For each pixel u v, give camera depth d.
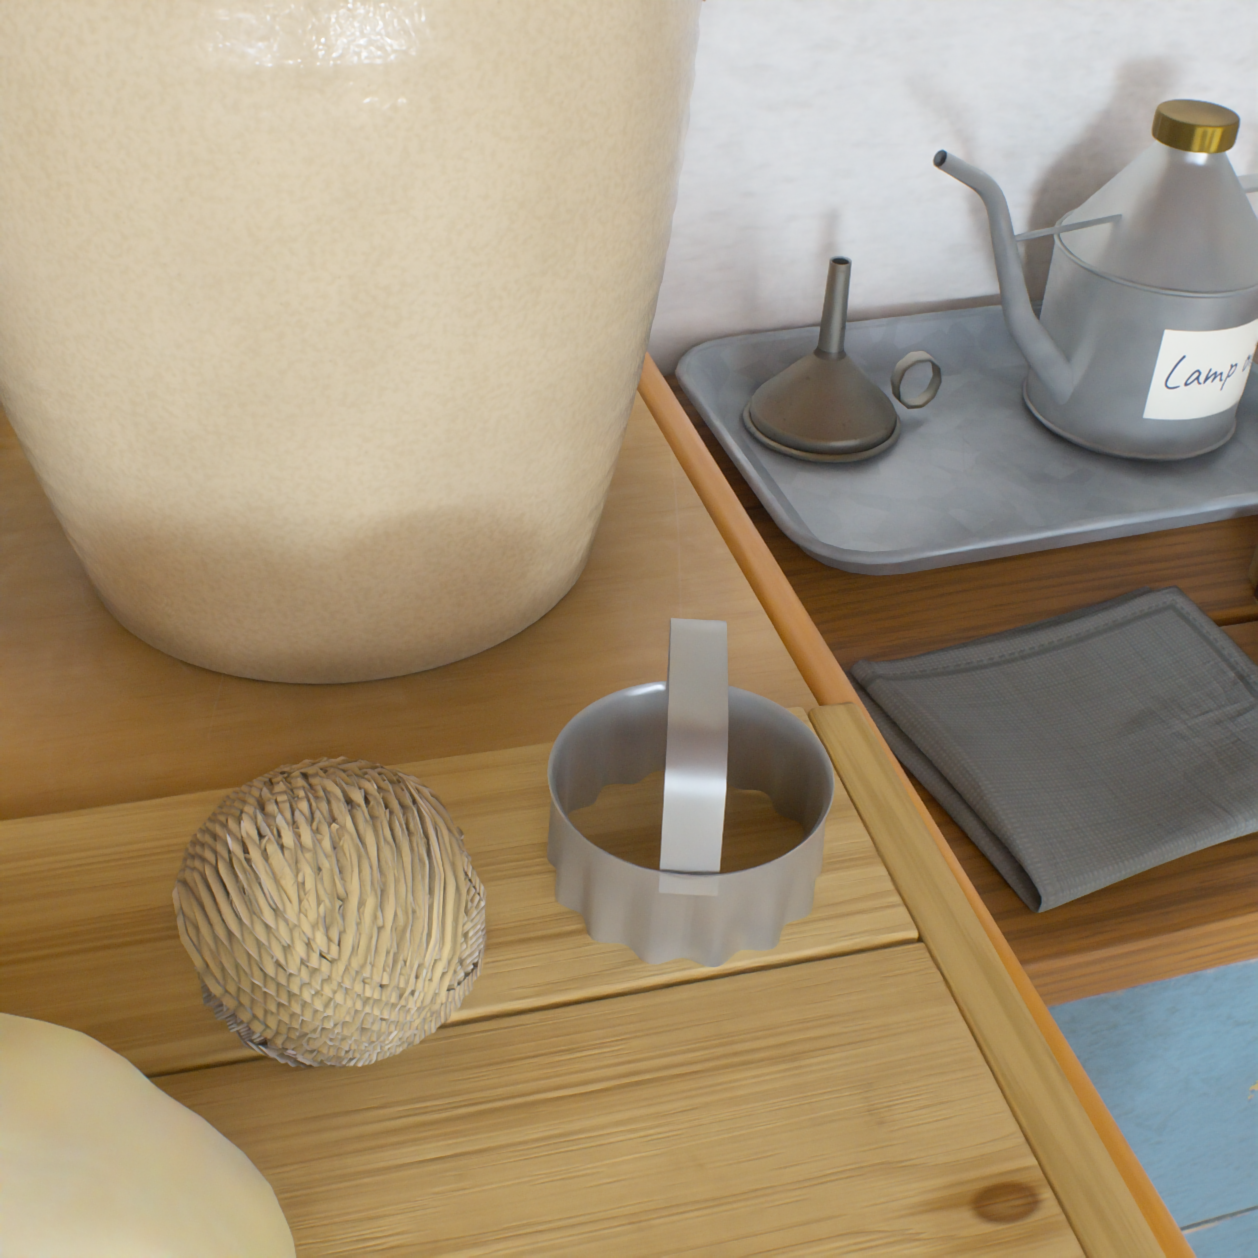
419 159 0.323
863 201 0.689
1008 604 0.574
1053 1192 0.293
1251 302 0.613
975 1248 0.280
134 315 0.342
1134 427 0.641
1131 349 0.622
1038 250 0.730
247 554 0.392
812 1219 0.285
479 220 0.339
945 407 0.686
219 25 0.299
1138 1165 0.319
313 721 0.421
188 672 0.436
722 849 0.360
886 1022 0.321
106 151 0.316
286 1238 0.255
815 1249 0.280
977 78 0.668
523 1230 0.281
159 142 0.313
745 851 0.359
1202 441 0.649
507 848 0.358
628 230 0.377
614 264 0.379
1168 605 0.565
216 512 0.381
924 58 0.656
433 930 0.285
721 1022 0.320
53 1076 0.238
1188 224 0.602
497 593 0.429
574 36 0.329
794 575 0.585
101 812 0.363
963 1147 0.298
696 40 0.385
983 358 0.718
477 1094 0.304
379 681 0.435
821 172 0.675
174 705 0.424
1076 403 0.649
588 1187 0.289
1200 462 0.655
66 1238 0.216
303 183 0.320
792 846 0.361
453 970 0.292
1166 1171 0.550
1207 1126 0.538
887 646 0.552
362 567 0.398
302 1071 0.307
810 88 0.650
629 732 0.367
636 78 0.352
